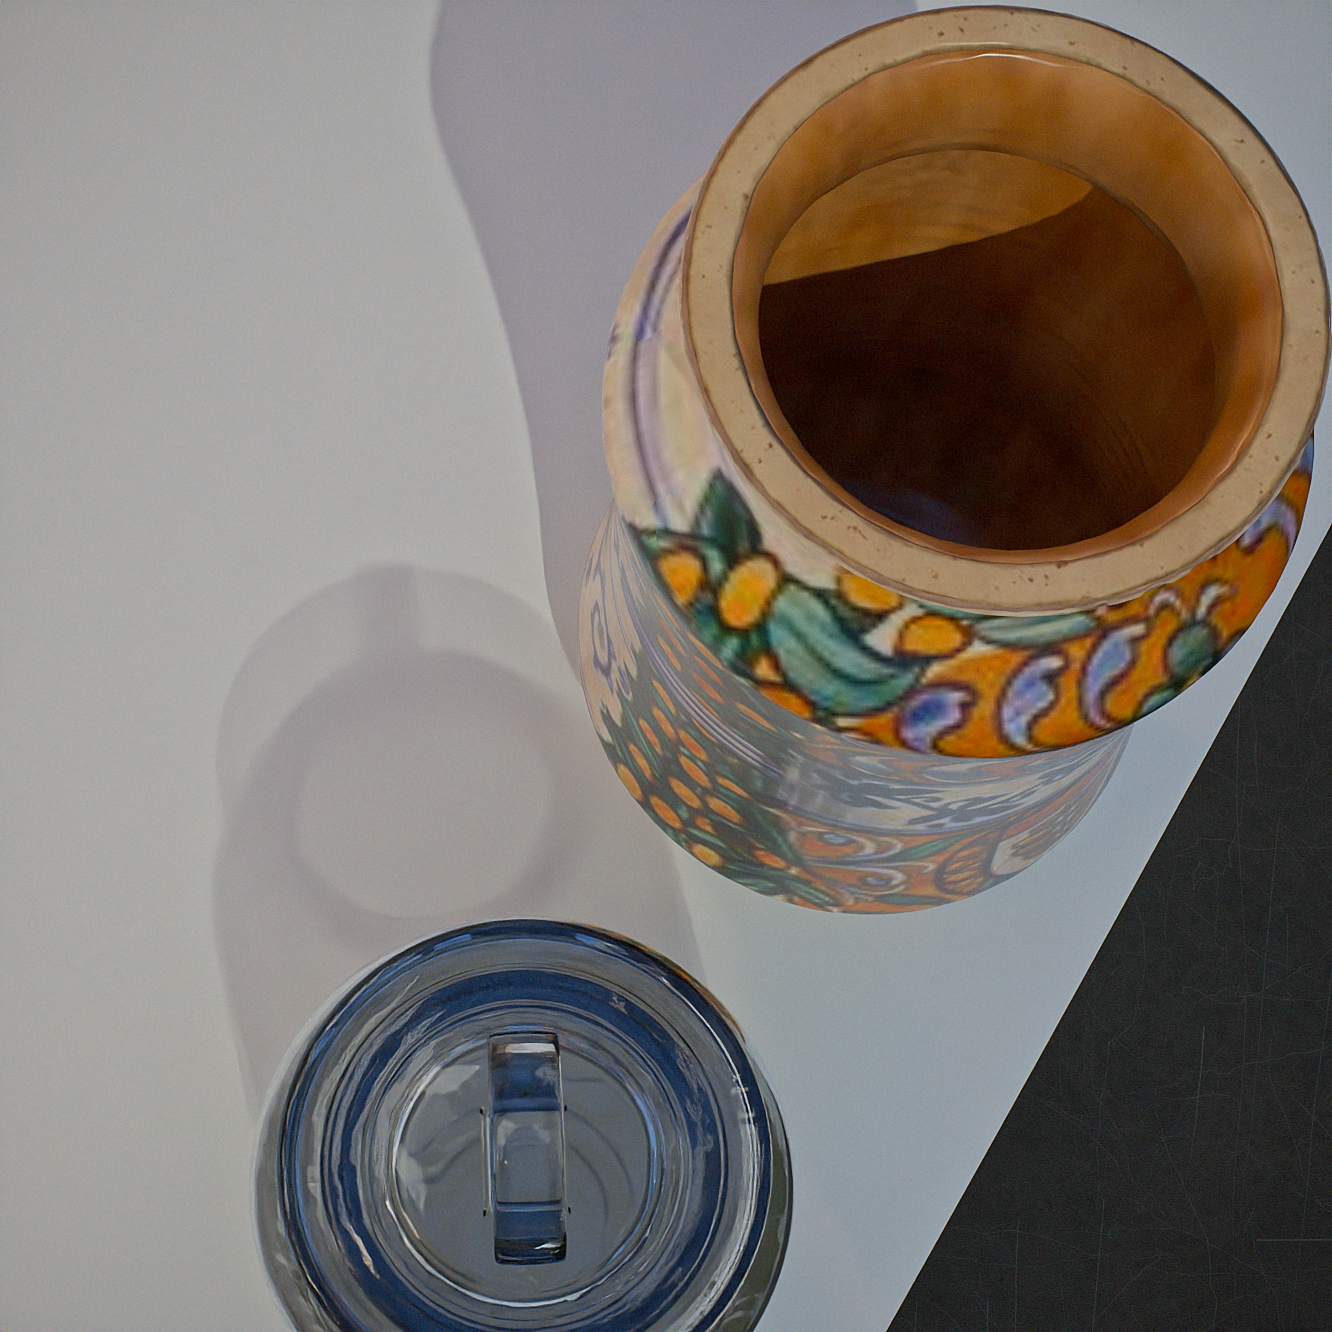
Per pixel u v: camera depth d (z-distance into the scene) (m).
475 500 0.728
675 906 0.703
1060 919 0.708
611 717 0.661
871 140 0.514
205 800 0.703
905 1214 0.686
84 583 0.716
